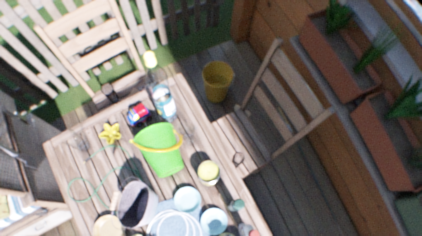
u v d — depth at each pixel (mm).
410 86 685
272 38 1343
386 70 775
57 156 764
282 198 1492
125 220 643
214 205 748
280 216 1479
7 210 950
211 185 753
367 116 825
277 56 699
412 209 795
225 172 761
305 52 965
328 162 1443
